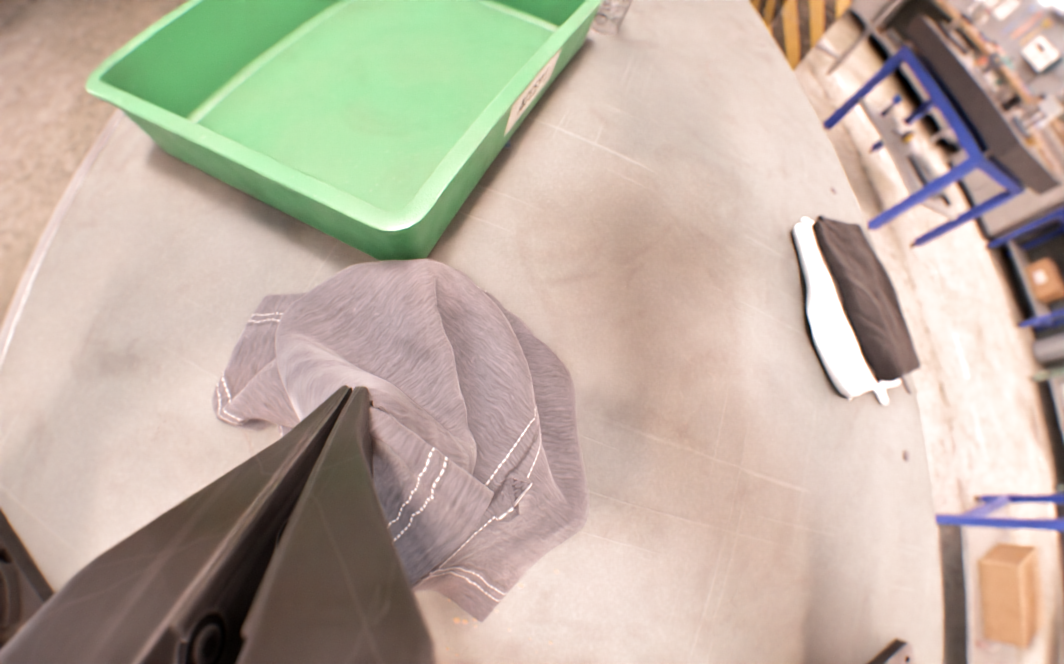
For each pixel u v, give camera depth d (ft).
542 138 0.929
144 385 0.547
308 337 0.544
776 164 1.125
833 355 0.833
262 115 0.771
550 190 0.873
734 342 0.833
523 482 0.461
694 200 0.964
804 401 0.820
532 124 0.941
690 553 0.649
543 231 0.828
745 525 0.687
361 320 0.598
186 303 0.616
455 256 0.766
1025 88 5.894
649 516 0.661
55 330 0.525
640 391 0.745
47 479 0.438
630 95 1.076
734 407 0.775
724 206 0.984
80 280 0.570
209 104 0.747
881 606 0.670
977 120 3.438
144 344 0.570
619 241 0.861
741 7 1.638
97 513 0.450
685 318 0.826
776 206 1.042
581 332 0.763
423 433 0.377
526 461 0.501
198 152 0.578
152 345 0.574
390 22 0.969
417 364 0.562
